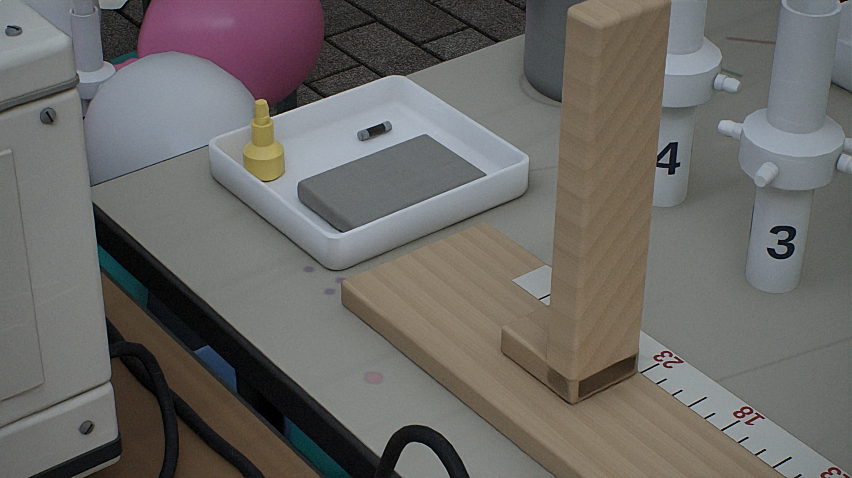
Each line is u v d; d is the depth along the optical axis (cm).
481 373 78.7
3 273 64.4
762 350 82.6
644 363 79.4
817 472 73.3
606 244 72.9
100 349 69.2
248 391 93.6
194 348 183.7
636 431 75.5
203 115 155.0
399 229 88.7
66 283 66.6
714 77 88.6
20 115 62.0
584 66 68.0
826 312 85.2
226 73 161.0
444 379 79.7
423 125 99.2
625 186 72.0
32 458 69.6
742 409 76.7
